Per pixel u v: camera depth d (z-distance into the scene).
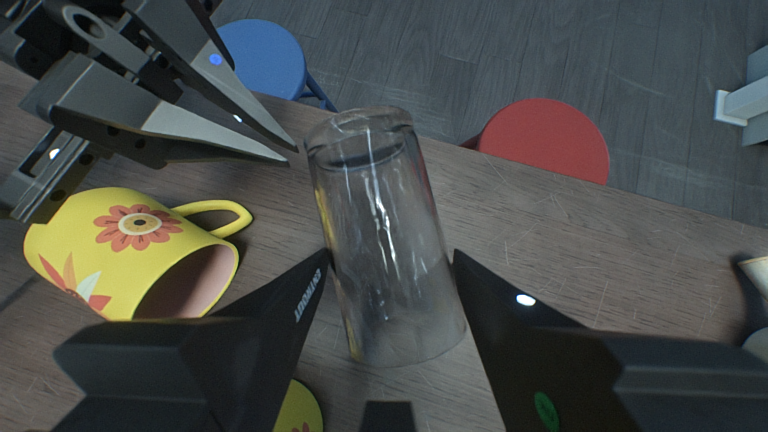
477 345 0.098
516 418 0.075
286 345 0.089
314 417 0.197
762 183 0.992
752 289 0.228
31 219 0.109
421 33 1.138
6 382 0.227
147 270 0.157
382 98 1.087
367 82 1.101
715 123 1.038
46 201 0.111
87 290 0.158
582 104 1.064
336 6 1.172
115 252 0.160
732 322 0.224
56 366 0.228
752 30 1.108
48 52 0.102
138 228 0.172
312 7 1.173
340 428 0.215
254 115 0.120
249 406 0.071
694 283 0.230
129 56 0.109
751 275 0.219
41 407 0.222
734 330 0.222
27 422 0.221
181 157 0.143
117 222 0.171
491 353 0.088
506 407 0.081
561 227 0.241
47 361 0.229
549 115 0.575
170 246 0.169
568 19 1.136
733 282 0.229
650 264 0.233
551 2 1.153
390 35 1.140
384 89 1.094
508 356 0.078
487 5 1.157
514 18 1.142
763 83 0.935
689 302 0.227
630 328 0.224
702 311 0.226
